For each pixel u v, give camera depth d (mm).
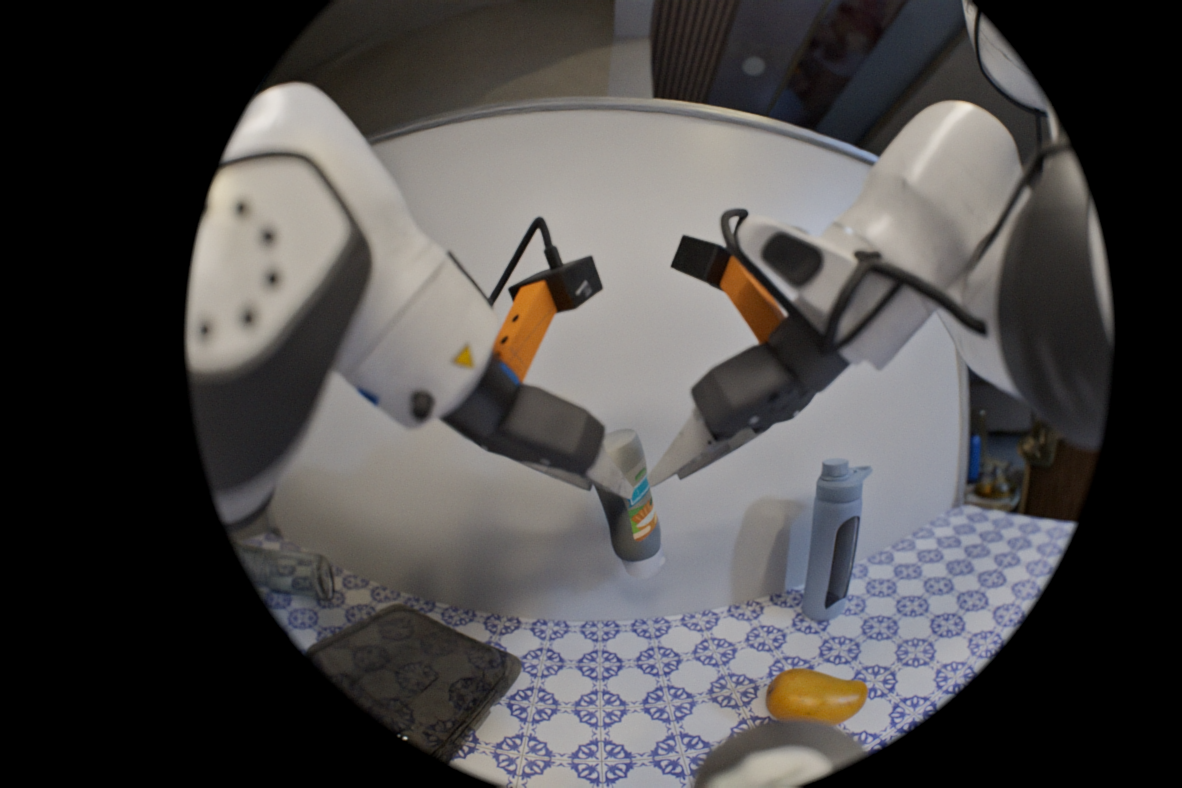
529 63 630
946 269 111
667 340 428
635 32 680
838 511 310
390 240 95
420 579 310
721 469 407
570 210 442
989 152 73
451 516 343
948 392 498
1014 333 53
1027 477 463
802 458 425
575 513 372
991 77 71
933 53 706
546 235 225
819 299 142
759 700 169
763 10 760
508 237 422
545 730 129
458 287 129
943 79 787
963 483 449
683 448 224
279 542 220
